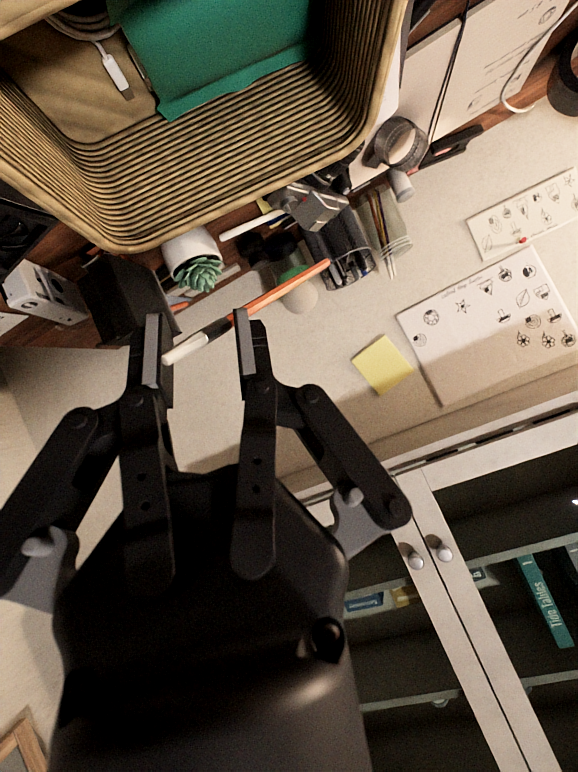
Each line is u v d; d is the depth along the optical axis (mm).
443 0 344
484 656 534
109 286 428
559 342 638
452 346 687
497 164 642
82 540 989
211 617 92
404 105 452
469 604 533
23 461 965
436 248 682
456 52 407
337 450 118
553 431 484
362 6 228
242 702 66
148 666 85
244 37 255
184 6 223
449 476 526
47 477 105
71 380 952
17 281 412
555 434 484
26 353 987
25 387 999
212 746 61
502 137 637
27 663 790
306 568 99
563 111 511
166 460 116
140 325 425
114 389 916
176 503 105
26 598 96
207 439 854
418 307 695
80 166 303
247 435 112
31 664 796
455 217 668
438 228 678
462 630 539
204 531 102
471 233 662
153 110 314
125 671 84
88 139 313
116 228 309
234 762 60
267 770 61
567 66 472
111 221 308
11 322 553
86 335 723
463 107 514
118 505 944
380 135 485
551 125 616
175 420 874
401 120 468
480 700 541
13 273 412
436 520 536
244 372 132
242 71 299
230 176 313
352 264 677
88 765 62
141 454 106
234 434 833
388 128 482
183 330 846
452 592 539
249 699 66
